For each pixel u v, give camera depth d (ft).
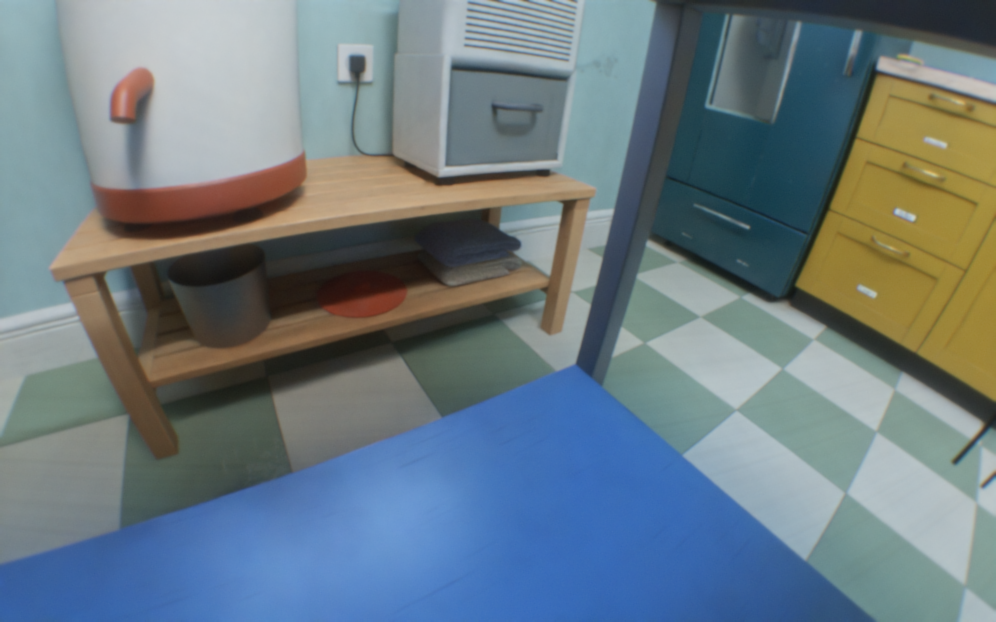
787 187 3.945
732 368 3.374
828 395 3.132
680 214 5.198
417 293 3.002
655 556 1.199
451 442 1.552
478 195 2.461
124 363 1.660
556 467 1.496
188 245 1.615
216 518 1.125
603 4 3.659
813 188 3.710
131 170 1.363
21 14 1.435
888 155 3.141
